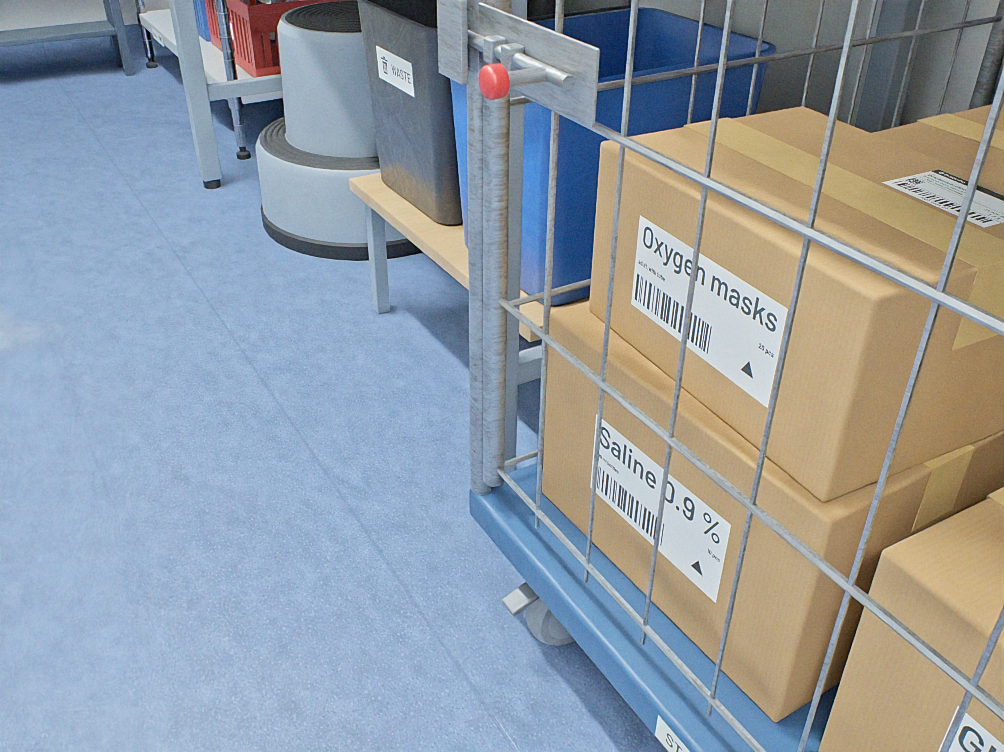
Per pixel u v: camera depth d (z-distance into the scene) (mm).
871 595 619
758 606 713
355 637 1024
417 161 1342
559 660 1002
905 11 1127
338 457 1287
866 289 555
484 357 854
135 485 1232
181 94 2653
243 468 1265
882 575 605
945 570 585
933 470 670
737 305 661
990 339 630
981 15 1130
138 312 1614
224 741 914
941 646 578
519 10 855
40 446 1299
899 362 592
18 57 2797
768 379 651
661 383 756
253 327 1577
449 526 1174
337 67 1663
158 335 1551
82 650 1005
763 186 688
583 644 840
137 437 1319
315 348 1524
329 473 1258
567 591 856
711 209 661
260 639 1020
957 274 575
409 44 1242
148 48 2839
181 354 1503
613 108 1036
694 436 720
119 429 1334
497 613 1056
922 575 581
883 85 1182
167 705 948
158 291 1678
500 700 958
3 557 1119
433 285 1712
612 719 941
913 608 589
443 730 928
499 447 906
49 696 955
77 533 1155
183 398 1400
